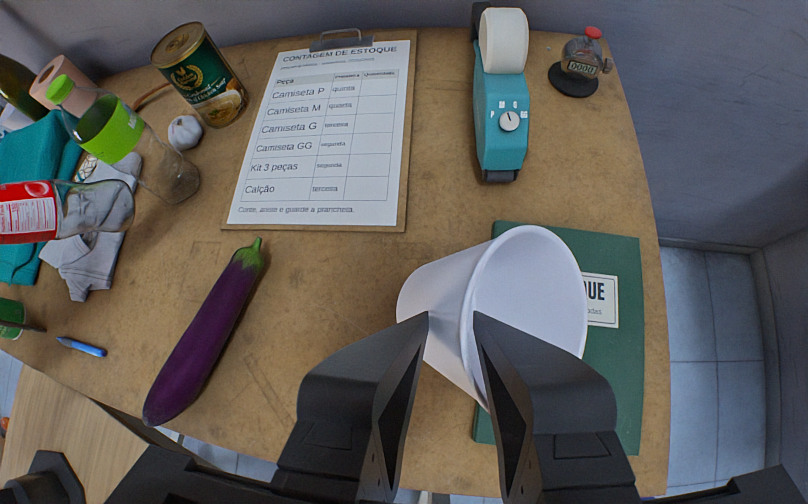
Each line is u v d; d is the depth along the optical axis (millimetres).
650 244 298
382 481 77
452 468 259
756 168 569
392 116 377
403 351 95
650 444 240
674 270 1044
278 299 328
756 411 828
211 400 302
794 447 652
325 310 318
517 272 179
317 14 437
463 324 114
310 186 360
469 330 212
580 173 332
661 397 251
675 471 829
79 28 418
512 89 267
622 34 389
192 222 374
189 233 370
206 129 424
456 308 122
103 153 260
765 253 930
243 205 365
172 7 411
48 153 406
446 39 422
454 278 134
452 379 139
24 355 350
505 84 270
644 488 228
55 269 389
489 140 282
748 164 566
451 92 388
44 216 206
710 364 919
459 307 121
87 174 429
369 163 360
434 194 344
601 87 367
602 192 322
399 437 95
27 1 333
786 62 314
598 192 323
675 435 868
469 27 427
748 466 771
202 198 384
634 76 454
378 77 400
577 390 62
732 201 721
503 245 159
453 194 342
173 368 273
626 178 324
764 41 304
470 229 327
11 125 476
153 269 361
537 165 341
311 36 461
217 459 1030
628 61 431
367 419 67
